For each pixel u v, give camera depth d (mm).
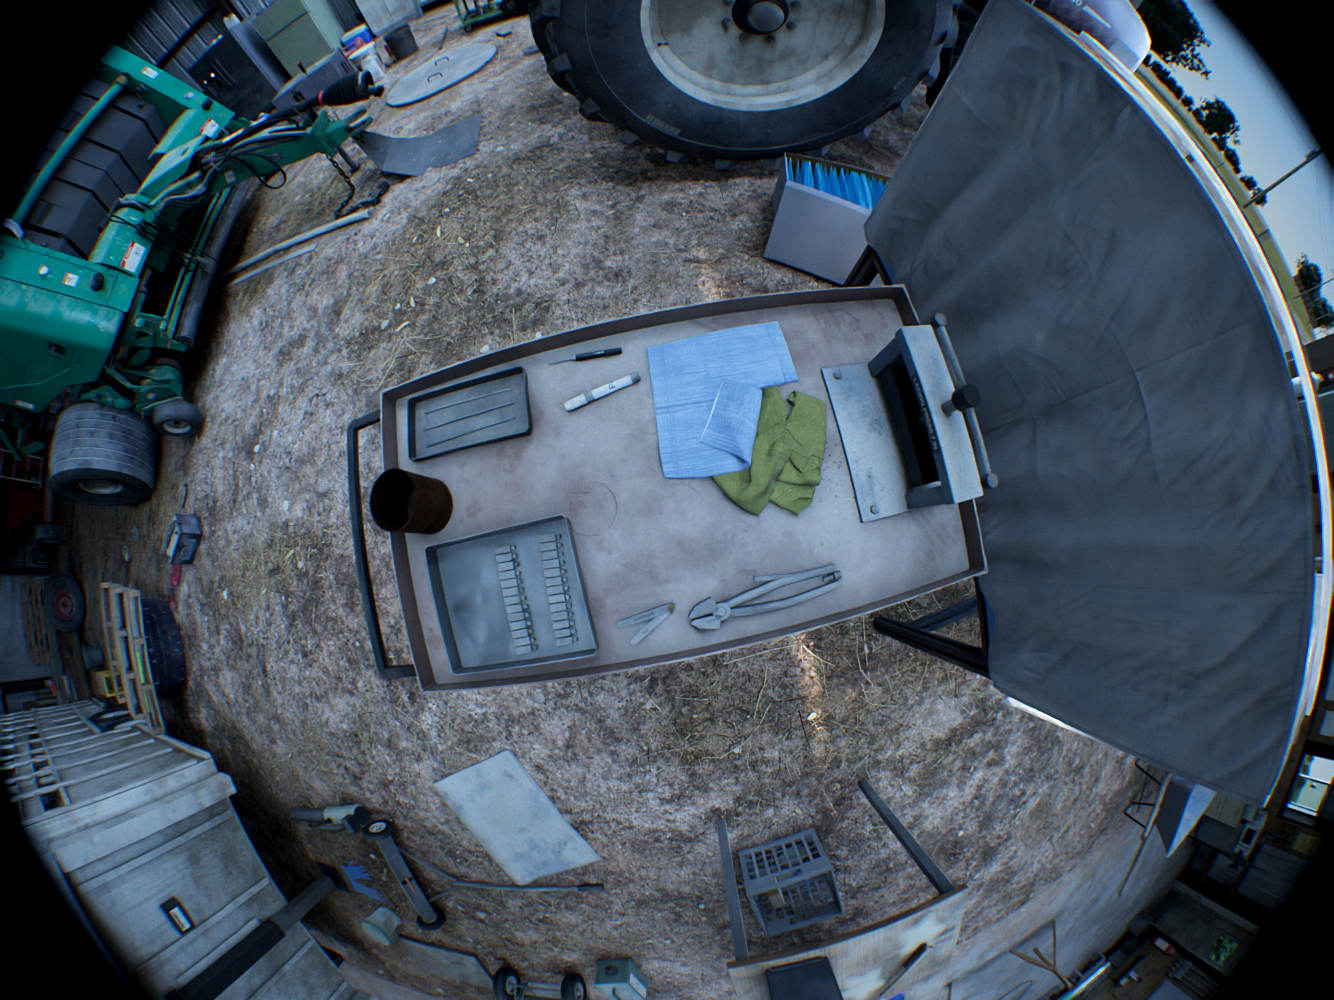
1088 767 1324
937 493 541
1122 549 355
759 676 1406
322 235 1616
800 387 664
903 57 801
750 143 1338
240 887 607
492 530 605
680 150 1361
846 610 627
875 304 681
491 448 653
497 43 1833
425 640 621
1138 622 323
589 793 1356
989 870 1276
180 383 1301
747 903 1295
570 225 1579
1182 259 159
